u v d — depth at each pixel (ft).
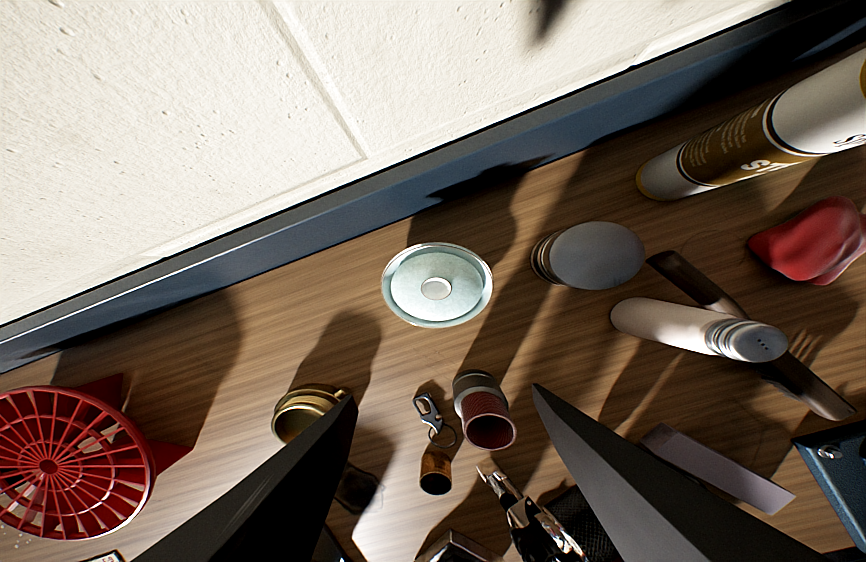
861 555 3.733
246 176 0.456
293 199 0.605
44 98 0.237
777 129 0.509
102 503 0.904
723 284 0.870
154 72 0.248
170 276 0.675
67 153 0.297
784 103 0.495
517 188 0.896
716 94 0.806
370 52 0.306
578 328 0.917
